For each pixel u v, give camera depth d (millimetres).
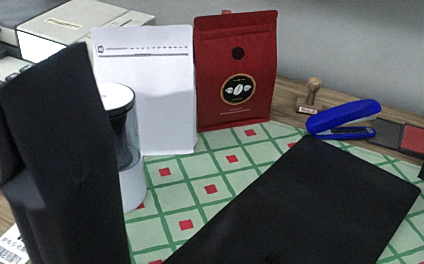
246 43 661
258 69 678
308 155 668
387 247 550
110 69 586
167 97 606
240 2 837
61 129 329
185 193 612
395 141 720
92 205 375
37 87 309
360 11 746
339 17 769
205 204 598
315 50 825
